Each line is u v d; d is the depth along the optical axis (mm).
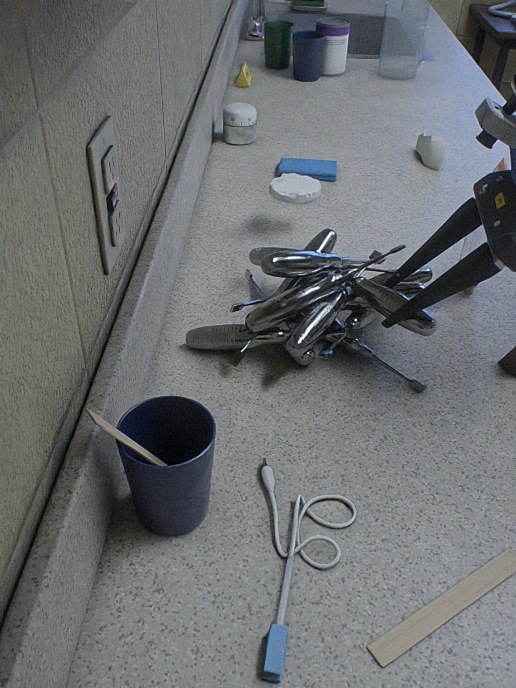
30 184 377
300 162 1085
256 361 698
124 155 603
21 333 374
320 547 518
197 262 855
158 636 458
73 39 442
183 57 931
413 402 654
